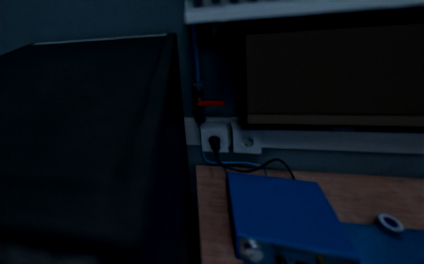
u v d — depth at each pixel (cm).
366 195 62.9
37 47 72.6
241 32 57.5
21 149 23.8
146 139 22.9
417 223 55.0
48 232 15.3
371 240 52.7
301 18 62.9
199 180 74.1
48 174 19.9
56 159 21.7
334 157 69.8
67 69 47.5
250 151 69.3
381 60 52.4
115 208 16.1
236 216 54.1
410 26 49.8
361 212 58.9
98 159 21.0
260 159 75.0
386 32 50.9
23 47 75.2
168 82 35.7
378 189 64.1
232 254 53.4
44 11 79.2
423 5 56.6
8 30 84.1
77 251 15.1
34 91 38.3
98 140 23.7
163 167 23.7
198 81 69.4
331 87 56.0
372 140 65.2
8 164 21.8
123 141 23.0
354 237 53.6
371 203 60.7
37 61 56.3
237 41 67.9
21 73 48.6
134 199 16.6
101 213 15.9
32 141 24.9
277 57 57.0
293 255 47.4
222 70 70.9
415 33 49.9
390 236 52.7
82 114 29.1
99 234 14.6
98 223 15.2
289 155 72.7
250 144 69.7
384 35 51.2
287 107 59.3
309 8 35.5
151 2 70.6
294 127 60.3
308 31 54.2
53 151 22.8
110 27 75.4
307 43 54.8
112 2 73.3
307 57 55.6
